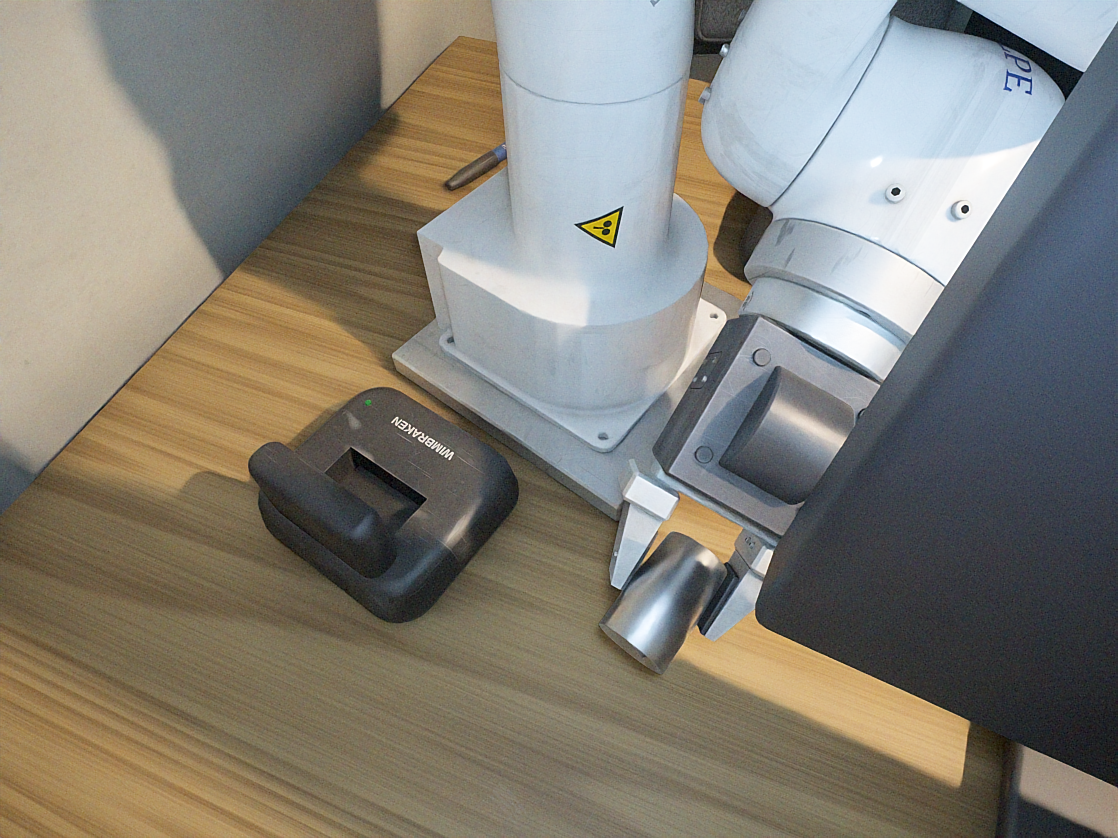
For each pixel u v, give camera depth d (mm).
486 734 314
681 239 368
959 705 199
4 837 293
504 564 361
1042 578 133
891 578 159
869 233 233
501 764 306
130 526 376
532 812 296
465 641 338
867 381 248
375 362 441
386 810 297
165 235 455
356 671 330
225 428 413
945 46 230
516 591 352
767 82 226
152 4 400
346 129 597
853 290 233
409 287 480
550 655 334
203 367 441
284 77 513
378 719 318
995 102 226
